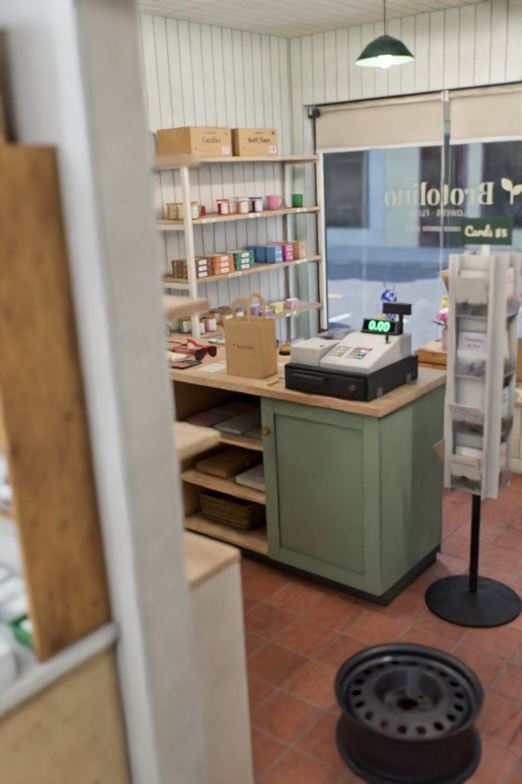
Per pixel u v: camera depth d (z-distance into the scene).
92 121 1.260
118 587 1.535
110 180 1.307
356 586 3.137
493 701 2.569
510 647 2.851
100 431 1.438
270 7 4.185
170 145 4.255
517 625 2.986
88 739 1.594
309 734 2.463
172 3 3.971
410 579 3.311
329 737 2.445
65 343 1.403
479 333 2.757
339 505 3.095
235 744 2.031
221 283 4.965
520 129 4.451
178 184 4.534
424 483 3.258
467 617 3.023
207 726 1.921
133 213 1.358
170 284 4.403
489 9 4.296
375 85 4.859
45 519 1.424
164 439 1.504
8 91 1.381
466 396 2.869
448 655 2.514
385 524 3.022
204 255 4.618
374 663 2.555
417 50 4.624
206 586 1.837
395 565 3.149
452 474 2.949
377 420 2.859
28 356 1.344
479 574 3.375
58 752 1.532
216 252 4.884
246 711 2.054
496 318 2.718
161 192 4.435
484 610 3.054
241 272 4.610
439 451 3.041
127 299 1.376
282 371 3.405
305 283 5.613
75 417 1.446
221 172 4.814
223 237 4.916
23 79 1.345
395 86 4.774
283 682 2.723
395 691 2.443
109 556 1.556
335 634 2.991
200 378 3.384
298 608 3.184
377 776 2.243
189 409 3.761
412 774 2.201
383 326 3.112
